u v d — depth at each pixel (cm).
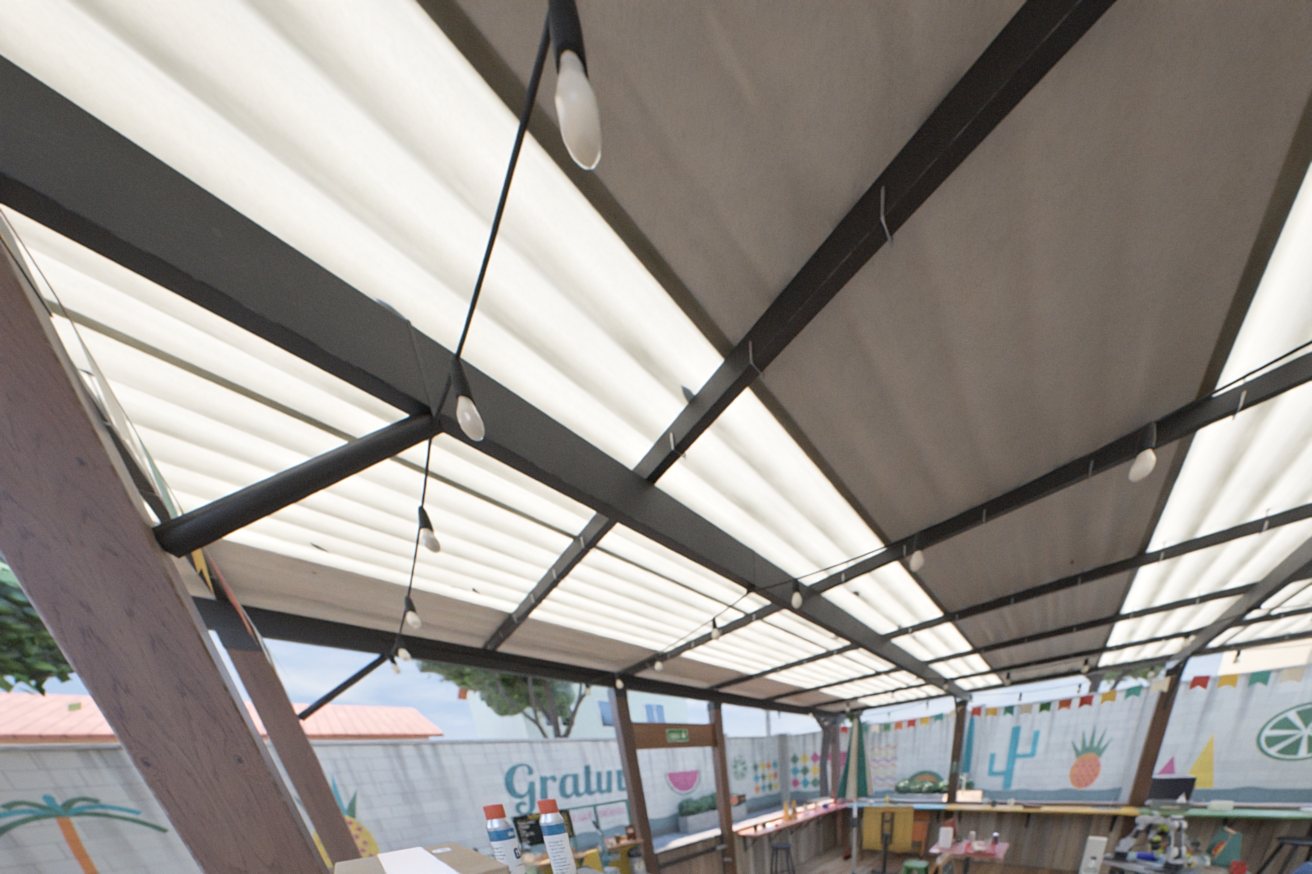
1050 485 133.5
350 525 143.5
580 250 72.2
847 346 91.7
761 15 49.7
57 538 51.5
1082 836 472.6
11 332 47.5
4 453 48.3
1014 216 71.8
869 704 626.0
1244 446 126.5
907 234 73.3
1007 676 314.2
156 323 79.7
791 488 134.3
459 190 62.6
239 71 52.2
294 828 71.9
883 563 176.5
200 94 52.9
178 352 83.5
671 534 128.2
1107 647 358.0
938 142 58.0
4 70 46.6
